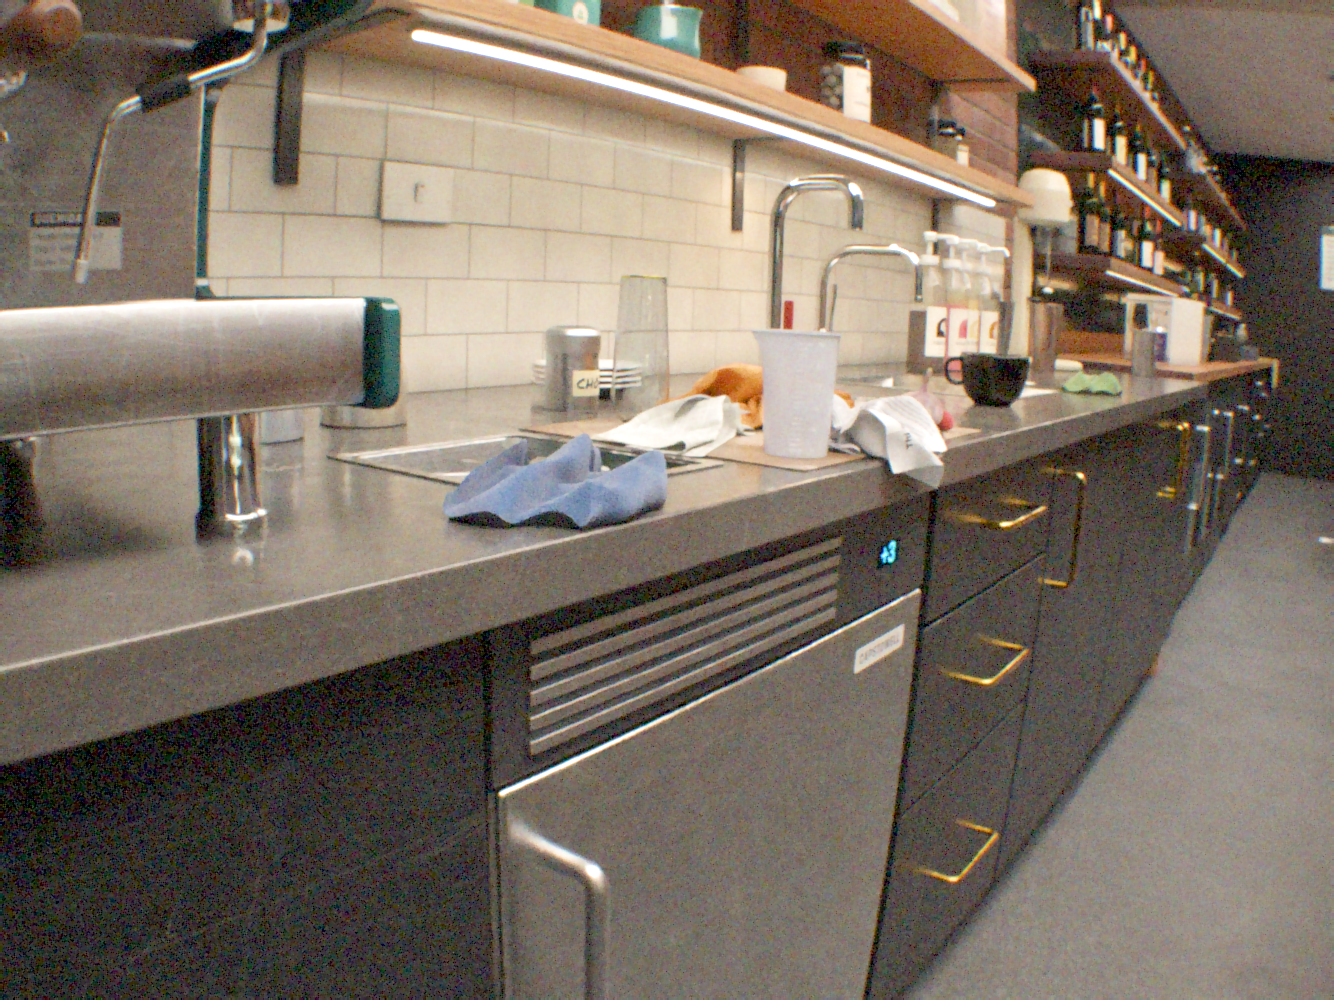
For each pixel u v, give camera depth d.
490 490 0.594
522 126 1.410
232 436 0.536
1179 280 4.553
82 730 0.353
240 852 0.449
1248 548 4.597
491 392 1.366
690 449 0.887
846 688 0.945
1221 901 1.627
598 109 1.526
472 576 0.513
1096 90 3.115
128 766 0.398
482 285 1.401
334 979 0.503
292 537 0.542
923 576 1.078
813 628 0.874
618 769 0.679
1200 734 2.413
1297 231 6.869
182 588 0.437
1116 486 1.816
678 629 0.713
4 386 0.391
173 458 0.783
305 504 0.627
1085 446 1.566
